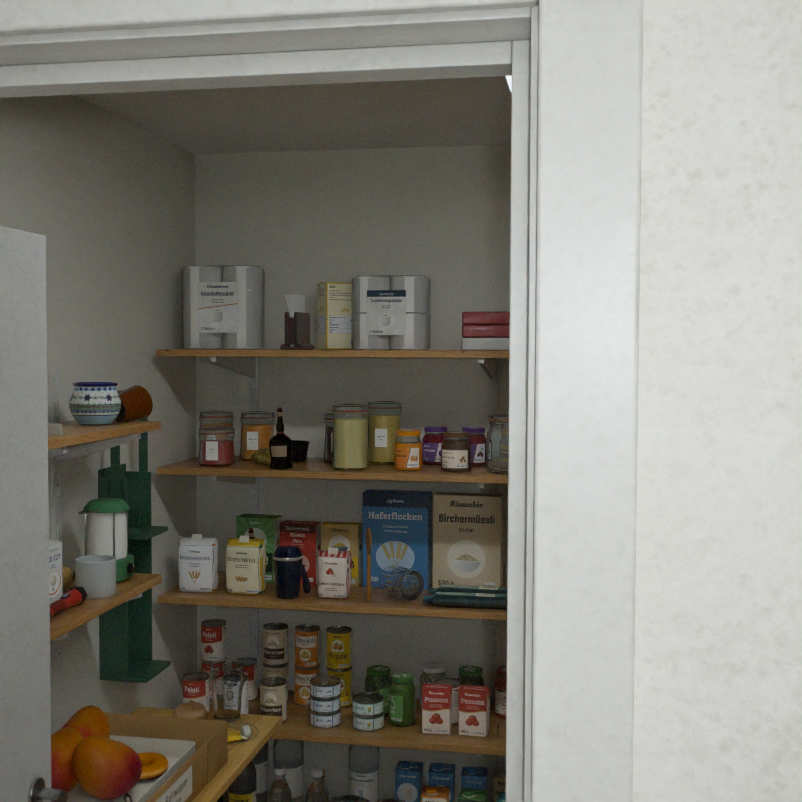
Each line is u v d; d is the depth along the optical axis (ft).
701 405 2.059
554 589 2.083
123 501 7.831
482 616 8.996
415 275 10.172
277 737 9.379
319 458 10.298
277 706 9.561
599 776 2.083
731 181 2.031
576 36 2.031
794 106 2.004
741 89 2.021
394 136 9.605
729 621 2.066
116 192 8.821
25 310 5.860
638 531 2.091
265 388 10.495
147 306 9.456
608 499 2.057
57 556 7.171
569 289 2.054
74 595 6.973
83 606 7.022
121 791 6.946
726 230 2.036
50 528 7.811
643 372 2.076
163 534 9.867
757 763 2.068
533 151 2.097
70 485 8.109
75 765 6.895
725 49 2.023
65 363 8.010
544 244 2.059
